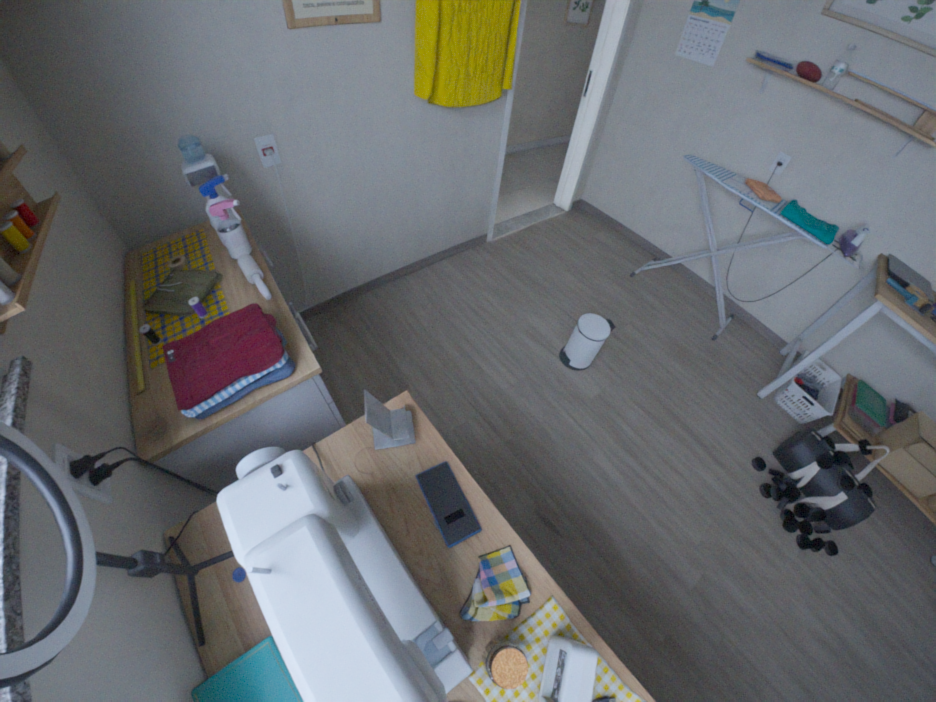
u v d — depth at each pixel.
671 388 1.754
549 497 1.370
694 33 1.562
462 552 0.583
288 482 0.379
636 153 2.259
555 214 2.781
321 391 0.843
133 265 0.944
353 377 1.667
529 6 2.402
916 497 1.173
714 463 1.490
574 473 1.440
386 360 1.744
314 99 1.141
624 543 1.261
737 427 1.621
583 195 2.826
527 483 1.403
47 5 0.514
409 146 1.543
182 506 0.671
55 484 0.284
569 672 0.392
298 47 0.982
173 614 0.449
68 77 0.642
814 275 1.663
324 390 0.849
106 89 0.723
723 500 1.376
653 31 1.726
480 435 1.527
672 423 1.620
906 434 1.193
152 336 0.738
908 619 0.987
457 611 0.522
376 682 0.260
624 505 1.358
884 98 1.046
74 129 0.728
